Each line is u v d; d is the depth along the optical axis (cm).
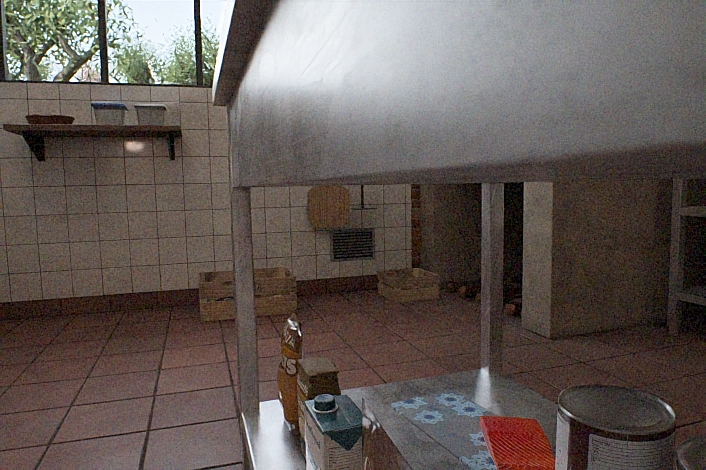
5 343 217.3
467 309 265.5
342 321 246.8
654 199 221.9
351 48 22.8
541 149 10.7
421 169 16.5
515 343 206.6
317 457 57.9
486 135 12.7
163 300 282.5
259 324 244.1
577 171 21.0
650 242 223.3
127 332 233.2
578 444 65.5
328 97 27.0
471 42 13.1
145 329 238.1
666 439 62.1
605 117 8.9
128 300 276.6
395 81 18.1
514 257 330.6
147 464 119.1
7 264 256.2
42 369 184.6
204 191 284.5
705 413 138.4
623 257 218.9
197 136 280.7
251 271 101.2
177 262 283.2
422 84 16.0
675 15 7.5
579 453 65.4
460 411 100.5
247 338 102.1
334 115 26.1
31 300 261.3
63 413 147.1
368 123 21.1
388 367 182.3
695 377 164.4
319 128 29.3
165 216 279.0
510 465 78.6
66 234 263.9
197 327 240.2
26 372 181.5
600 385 76.0
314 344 211.2
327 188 298.7
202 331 233.3
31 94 253.0
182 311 272.8
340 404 62.1
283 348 94.1
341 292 324.8
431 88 15.4
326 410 60.0
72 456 122.7
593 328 217.0
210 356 197.8
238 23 51.5
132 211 273.3
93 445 128.2
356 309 270.6
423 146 16.2
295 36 34.6
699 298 197.1
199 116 280.1
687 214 200.6
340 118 25.0
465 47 13.4
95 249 269.0
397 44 17.8
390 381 169.2
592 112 9.2
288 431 94.5
